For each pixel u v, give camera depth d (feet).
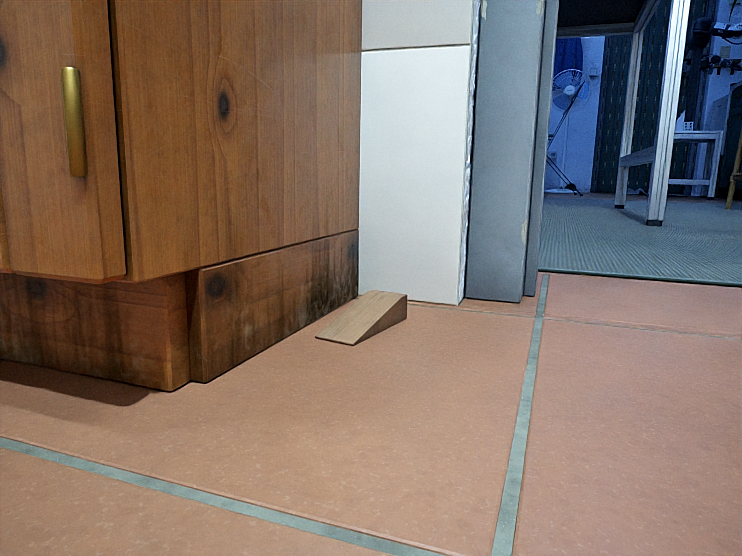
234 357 1.091
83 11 0.693
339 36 1.447
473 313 1.576
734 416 0.916
